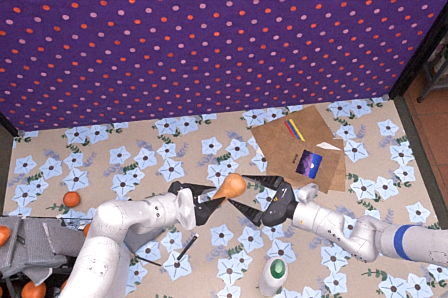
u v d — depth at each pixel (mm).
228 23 1081
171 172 1368
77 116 1392
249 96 1406
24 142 1421
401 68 1363
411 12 1126
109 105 1356
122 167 1376
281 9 1058
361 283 1200
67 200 1281
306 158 1388
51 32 1035
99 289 605
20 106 1302
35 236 868
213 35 1115
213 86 1329
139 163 1383
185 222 846
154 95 1335
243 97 1408
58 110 1347
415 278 1207
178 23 1059
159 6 1001
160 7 1004
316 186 985
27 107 1311
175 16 1036
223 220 1290
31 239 858
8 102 1276
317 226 930
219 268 1220
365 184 1349
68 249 855
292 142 1417
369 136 1435
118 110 1389
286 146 1409
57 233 865
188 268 1219
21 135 1425
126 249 1185
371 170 1373
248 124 1457
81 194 1330
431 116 2318
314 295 1184
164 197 861
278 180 1047
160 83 1281
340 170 1370
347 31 1165
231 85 1335
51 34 1041
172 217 855
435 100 2370
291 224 1284
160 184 1347
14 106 1298
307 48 1212
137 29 1061
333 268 1220
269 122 1458
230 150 1408
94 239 677
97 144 1418
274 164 1377
